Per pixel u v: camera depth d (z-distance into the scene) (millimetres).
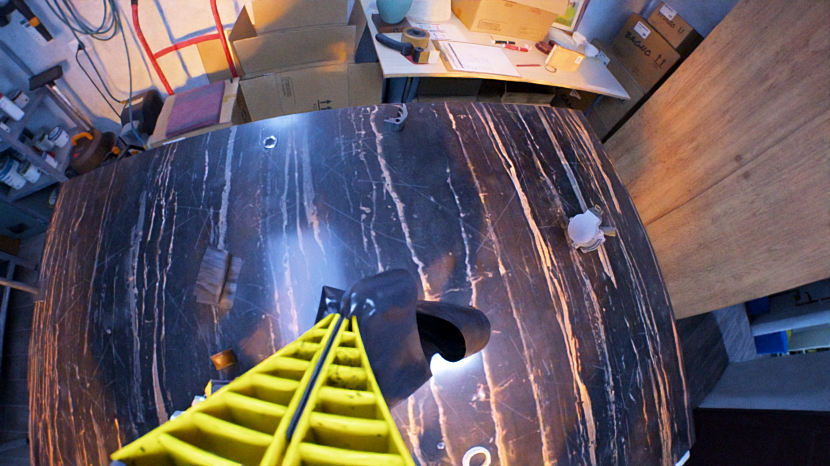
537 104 1593
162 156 542
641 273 662
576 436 464
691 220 1006
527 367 514
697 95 817
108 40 616
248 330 451
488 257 593
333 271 525
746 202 693
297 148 615
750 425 740
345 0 963
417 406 455
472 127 735
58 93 589
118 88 876
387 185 616
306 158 609
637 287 641
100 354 338
